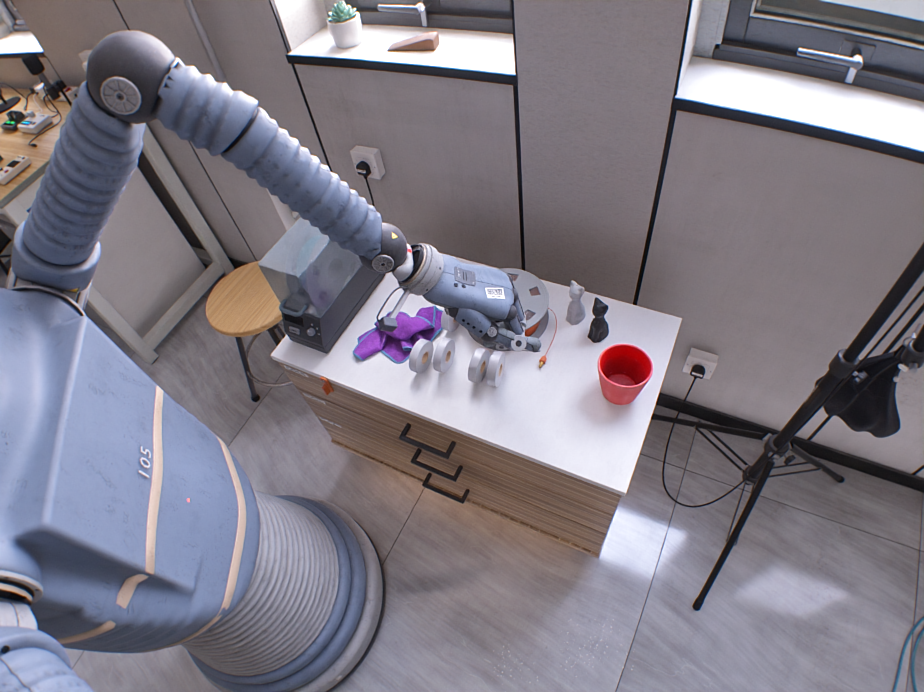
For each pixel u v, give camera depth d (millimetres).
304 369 1242
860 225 969
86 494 635
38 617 623
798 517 1485
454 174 1381
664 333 1174
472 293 896
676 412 1742
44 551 583
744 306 1278
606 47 943
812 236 1042
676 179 1097
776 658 1279
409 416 1178
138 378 850
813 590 1361
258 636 1103
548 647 1380
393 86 1237
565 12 924
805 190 974
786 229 1060
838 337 1206
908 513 1433
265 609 1079
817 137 877
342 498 1710
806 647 1280
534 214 1366
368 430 1403
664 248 1258
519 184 1312
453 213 1502
